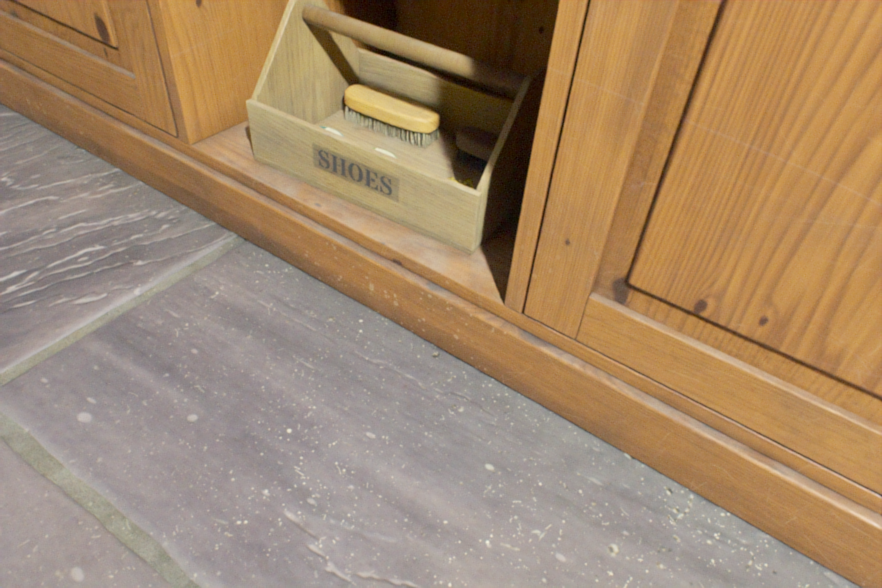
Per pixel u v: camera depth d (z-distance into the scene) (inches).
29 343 30.69
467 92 36.76
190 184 37.45
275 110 33.06
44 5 37.36
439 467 27.34
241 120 38.46
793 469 24.48
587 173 22.84
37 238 36.05
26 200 38.36
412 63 46.53
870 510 23.58
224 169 35.60
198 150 36.09
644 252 23.32
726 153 19.94
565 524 25.90
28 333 31.12
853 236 19.17
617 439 28.24
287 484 26.22
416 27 45.25
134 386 29.28
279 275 35.33
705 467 26.20
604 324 25.91
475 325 29.70
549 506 26.41
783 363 22.78
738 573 25.00
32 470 26.04
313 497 25.90
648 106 20.79
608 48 20.21
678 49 19.44
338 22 33.14
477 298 29.40
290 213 33.85
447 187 29.54
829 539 24.59
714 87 19.18
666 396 26.07
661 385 25.98
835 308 20.54
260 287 34.54
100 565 23.49
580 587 24.13
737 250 21.33
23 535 24.10
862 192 18.45
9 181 39.58
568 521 26.00
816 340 21.42
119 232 36.91
